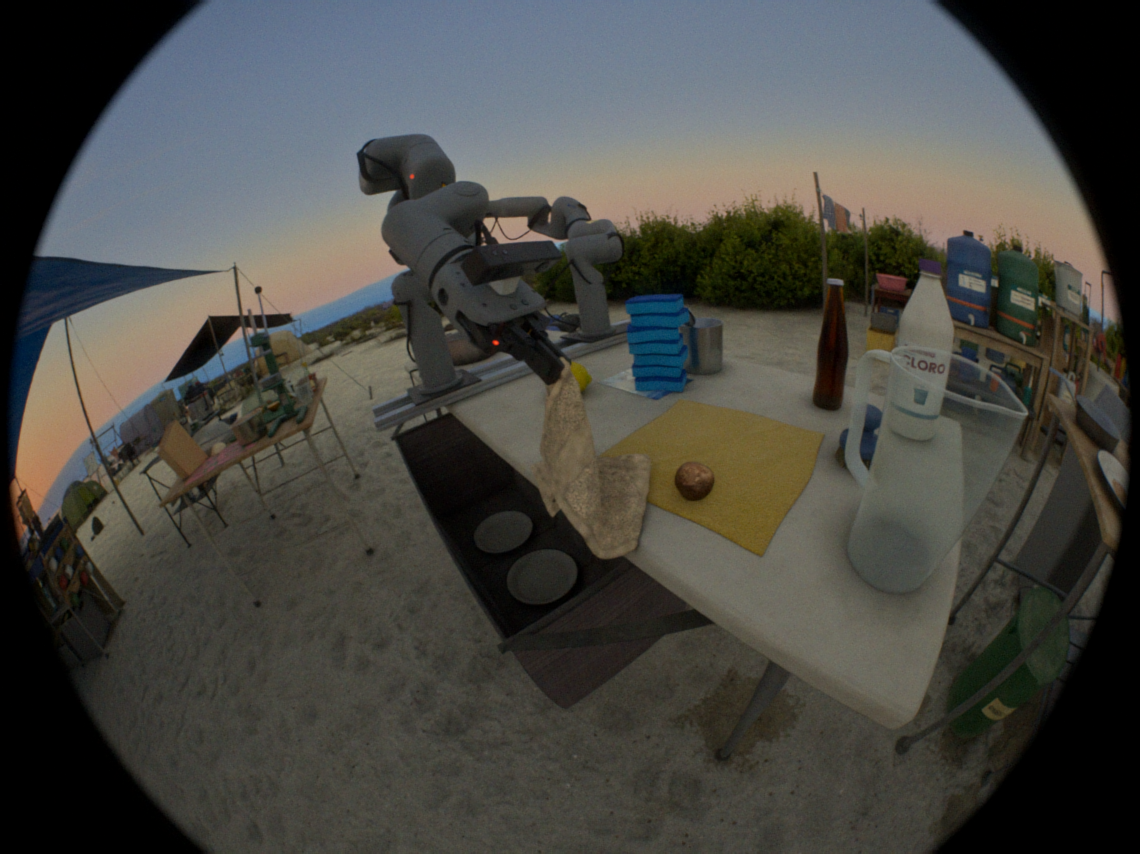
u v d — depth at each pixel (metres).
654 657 0.856
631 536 0.352
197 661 0.695
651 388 0.702
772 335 3.423
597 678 0.636
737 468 0.430
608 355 0.981
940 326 0.282
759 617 0.241
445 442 1.266
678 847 0.327
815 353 2.757
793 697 0.609
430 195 0.366
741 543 0.319
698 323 0.774
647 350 0.663
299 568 1.355
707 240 5.050
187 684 0.550
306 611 1.105
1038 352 0.596
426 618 1.090
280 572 1.326
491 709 0.765
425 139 0.443
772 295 4.462
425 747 0.641
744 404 0.584
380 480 2.055
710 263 5.206
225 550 1.490
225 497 2.187
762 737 0.542
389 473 2.119
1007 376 0.970
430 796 0.495
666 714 0.686
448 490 1.318
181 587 1.117
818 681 0.181
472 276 0.290
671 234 5.599
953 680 0.345
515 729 0.704
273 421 1.238
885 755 0.309
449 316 0.347
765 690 0.327
